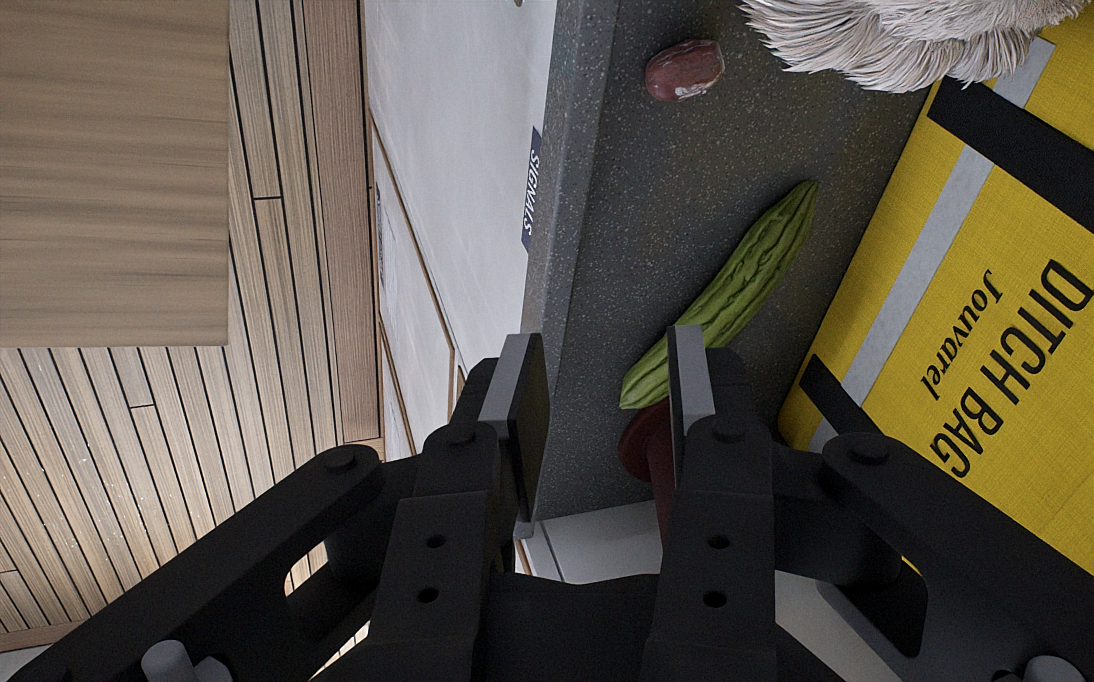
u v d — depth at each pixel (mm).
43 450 1622
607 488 649
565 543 639
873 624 108
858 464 108
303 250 1483
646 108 423
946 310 470
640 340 542
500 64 538
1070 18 378
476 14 581
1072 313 392
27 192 417
